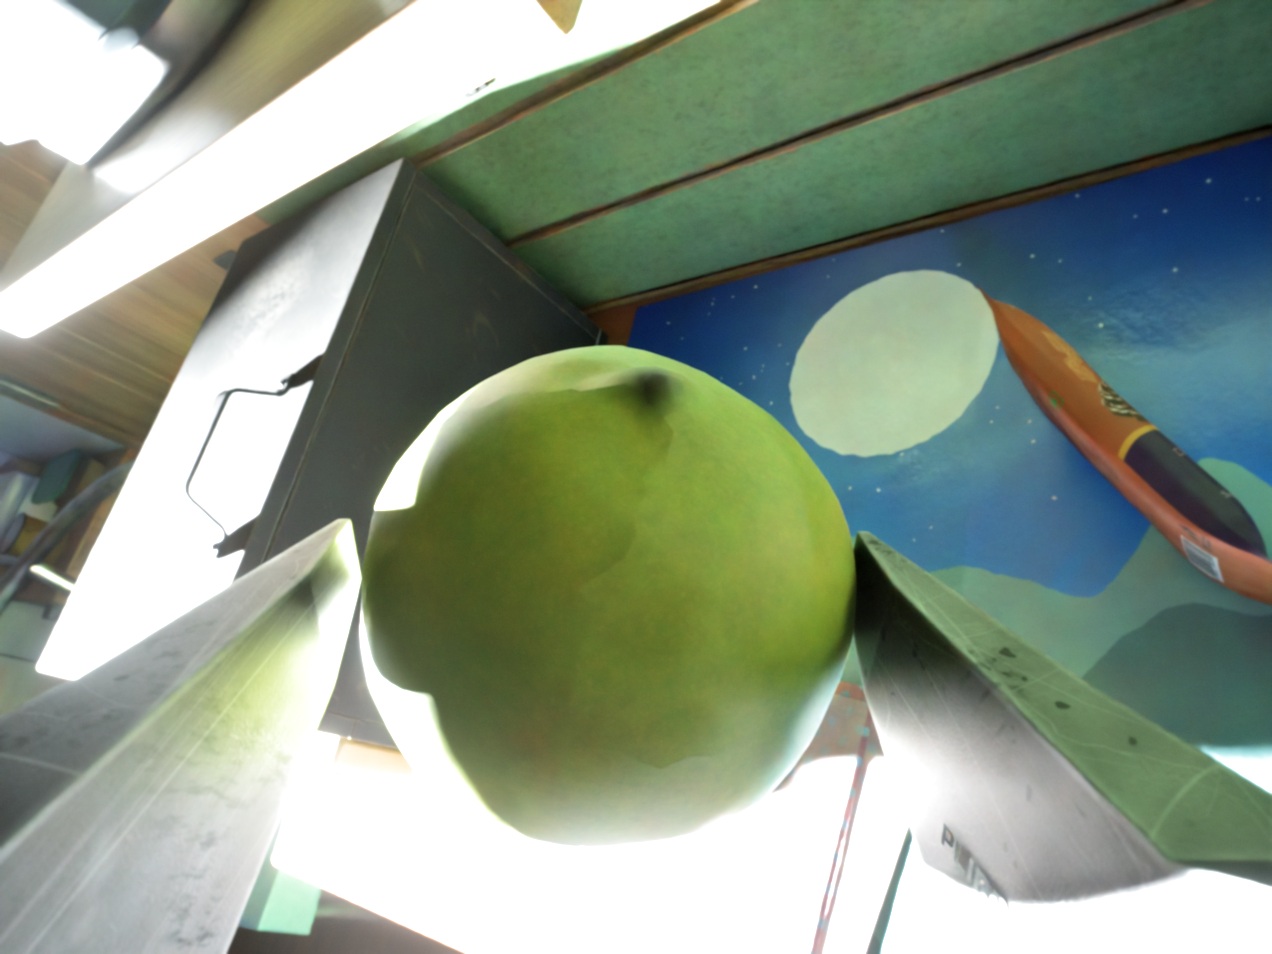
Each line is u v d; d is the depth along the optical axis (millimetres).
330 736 538
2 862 53
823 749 429
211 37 248
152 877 69
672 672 81
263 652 83
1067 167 481
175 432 577
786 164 524
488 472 86
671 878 450
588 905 473
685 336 638
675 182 577
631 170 558
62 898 59
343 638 103
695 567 83
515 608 81
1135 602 375
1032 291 474
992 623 86
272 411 490
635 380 93
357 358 498
